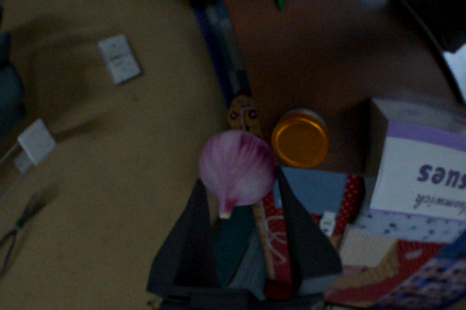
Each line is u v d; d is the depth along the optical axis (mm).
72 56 254
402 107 102
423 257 545
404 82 96
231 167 115
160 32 449
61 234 338
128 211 520
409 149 98
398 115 96
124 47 346
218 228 863
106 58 322
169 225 685
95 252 428
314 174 609
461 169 62
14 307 189
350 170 217
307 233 84
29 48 142
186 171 726
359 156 195
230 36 666
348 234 713
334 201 648
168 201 665
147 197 578
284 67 163
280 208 835
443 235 315
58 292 318
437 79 61
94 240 425
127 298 530
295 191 715
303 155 206
